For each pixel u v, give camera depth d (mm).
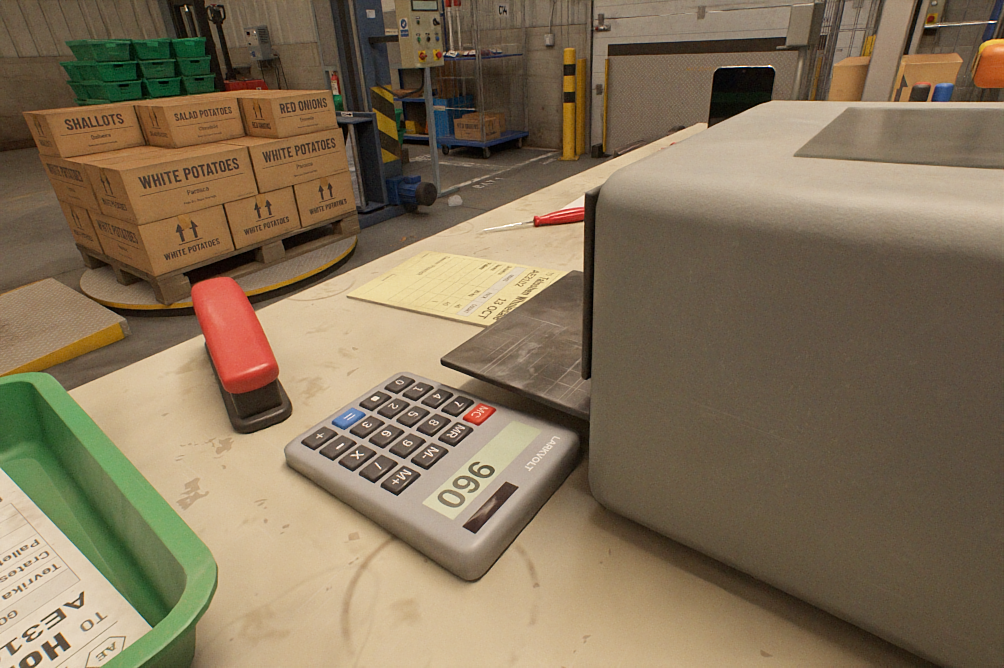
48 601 237
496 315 468
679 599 230
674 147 226
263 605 237
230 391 334
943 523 169
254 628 228
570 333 366
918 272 148
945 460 162
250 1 8241
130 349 2366
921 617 185
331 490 291
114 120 2795
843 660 205
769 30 4370
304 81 8112
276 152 2846
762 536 210
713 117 754
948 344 150
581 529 266
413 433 313
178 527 220
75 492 297
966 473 160
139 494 238
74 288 3040
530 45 5734
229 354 343
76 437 279
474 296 505
